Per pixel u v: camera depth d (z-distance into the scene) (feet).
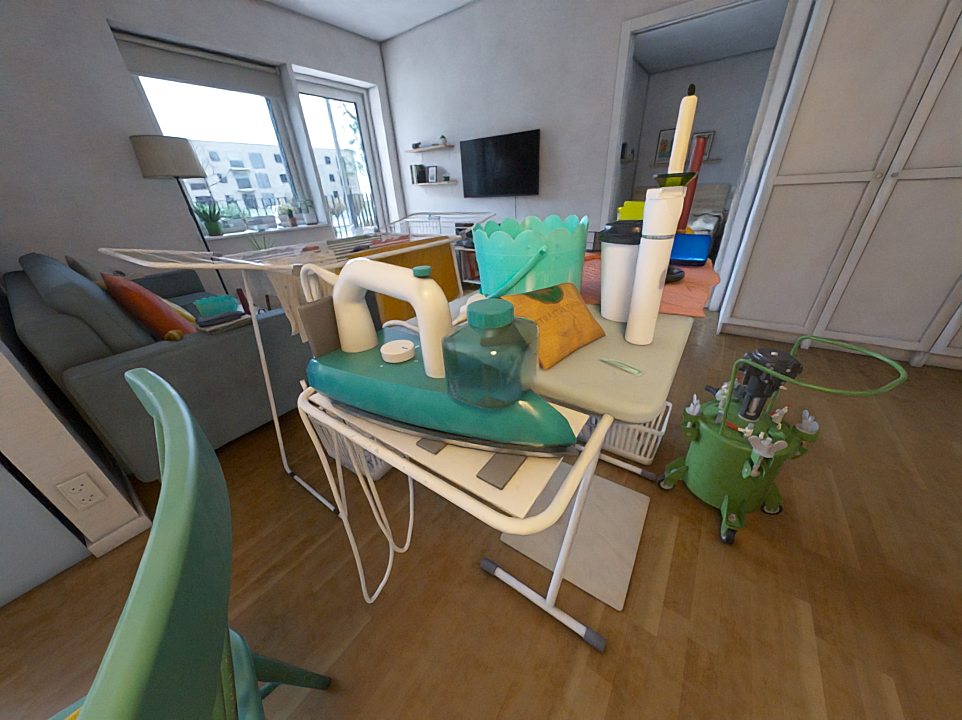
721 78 15.809
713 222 13.780
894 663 2.540
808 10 6.407
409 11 10.098
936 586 2.991
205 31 8.372
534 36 9.219
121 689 0.429
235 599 3.180
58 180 7.098
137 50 7.919
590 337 1.301
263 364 4.059
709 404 3.659
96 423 3.549
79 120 7.137
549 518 0.686
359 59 11.609
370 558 3.475
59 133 6.971
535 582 3.186
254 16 9.069
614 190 9.820
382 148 13.455
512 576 3.245
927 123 5.121
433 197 13.538
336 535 3.731
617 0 7.942
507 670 2.614
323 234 12.015
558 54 9.068
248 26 9.017
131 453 3.796
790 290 6.864
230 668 1.007
